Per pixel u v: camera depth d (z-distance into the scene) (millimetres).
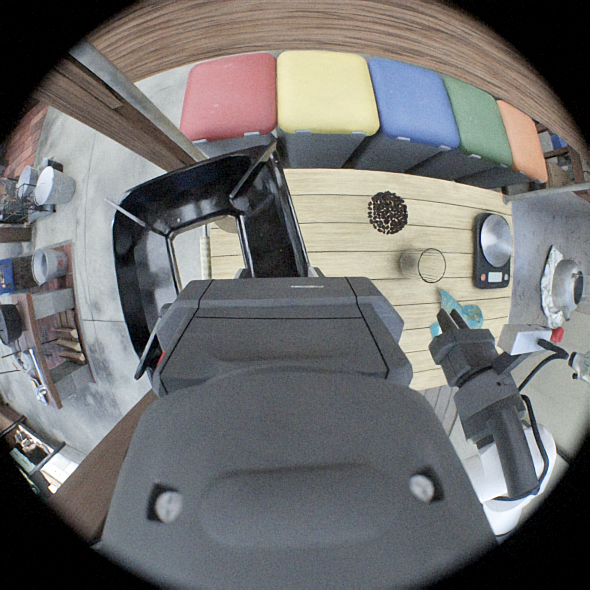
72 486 151
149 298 201
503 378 186
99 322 1286
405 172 1147
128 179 1144
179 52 164
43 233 1179
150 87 1033
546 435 111
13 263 863
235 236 474
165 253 203
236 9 114
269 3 111
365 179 455
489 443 159
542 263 476
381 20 125
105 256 1217
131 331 169
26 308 791
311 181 457
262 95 583
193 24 123
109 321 1286
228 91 576
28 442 1250
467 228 467
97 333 1299
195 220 202
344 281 111
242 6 111
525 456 102
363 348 71
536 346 156
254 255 209
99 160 1112
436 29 113
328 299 96
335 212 467
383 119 606
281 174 210
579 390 410
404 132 609
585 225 353
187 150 272
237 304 93
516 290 490
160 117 181
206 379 58
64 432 1513
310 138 721
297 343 73
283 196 210
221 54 186
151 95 1046
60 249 1192
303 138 721
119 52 123
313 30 155
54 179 887
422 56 169
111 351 1318
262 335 77
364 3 104
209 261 537
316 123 610
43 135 1020
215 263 482
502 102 551
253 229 210
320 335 77
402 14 107
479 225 445
